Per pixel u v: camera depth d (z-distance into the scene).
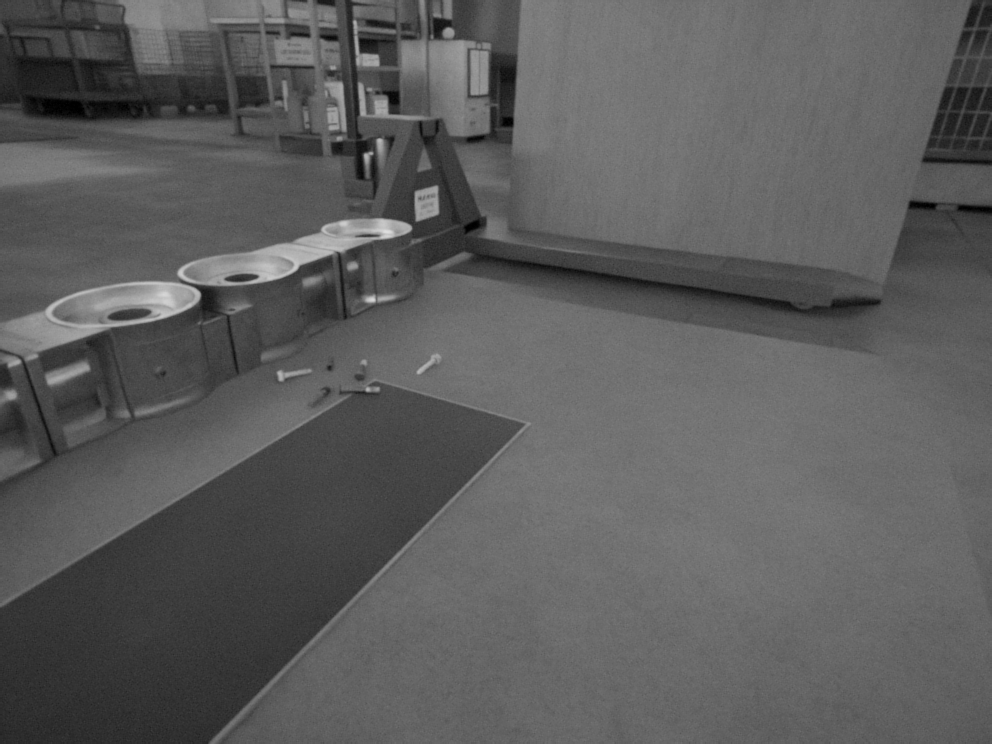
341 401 0.859
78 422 0.775
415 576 0.571
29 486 0.685
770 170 1.728
